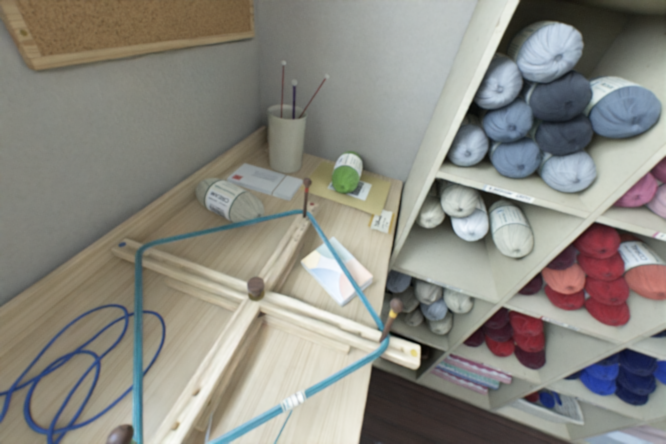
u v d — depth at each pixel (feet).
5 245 1.351
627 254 2.291
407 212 2.393
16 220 1.363
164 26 1.780
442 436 3.738
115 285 1.757
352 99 3.006
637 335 2.275
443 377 3.932
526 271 2.247
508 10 1.313
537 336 2.907
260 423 1.157
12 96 1.214
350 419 1.393
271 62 3.025
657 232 1.727
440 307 3.013
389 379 4.199
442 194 2.334
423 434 3.723
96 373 1.367
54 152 1.432
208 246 2.115
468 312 3.017
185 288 1.737
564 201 1.841
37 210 1.437
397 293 3.134
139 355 1.270
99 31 1.433
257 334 1.652
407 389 4.129
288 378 1.494
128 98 1.729
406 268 2.642
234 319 1.514
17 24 1.127
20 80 1.224
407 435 3.687
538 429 3.748
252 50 2.862
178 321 1.642
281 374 1.504
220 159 2.695
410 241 2.952
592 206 1.786
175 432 1.115
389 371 4.031
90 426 1.227
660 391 2.881
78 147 1.535
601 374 2.799
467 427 3.865
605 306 2.359
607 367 2.785
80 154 1.557
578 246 2.140
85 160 1.592
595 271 2.167
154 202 2.081
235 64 2.660
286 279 1.988
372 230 2.551
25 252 1.442
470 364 3.531
